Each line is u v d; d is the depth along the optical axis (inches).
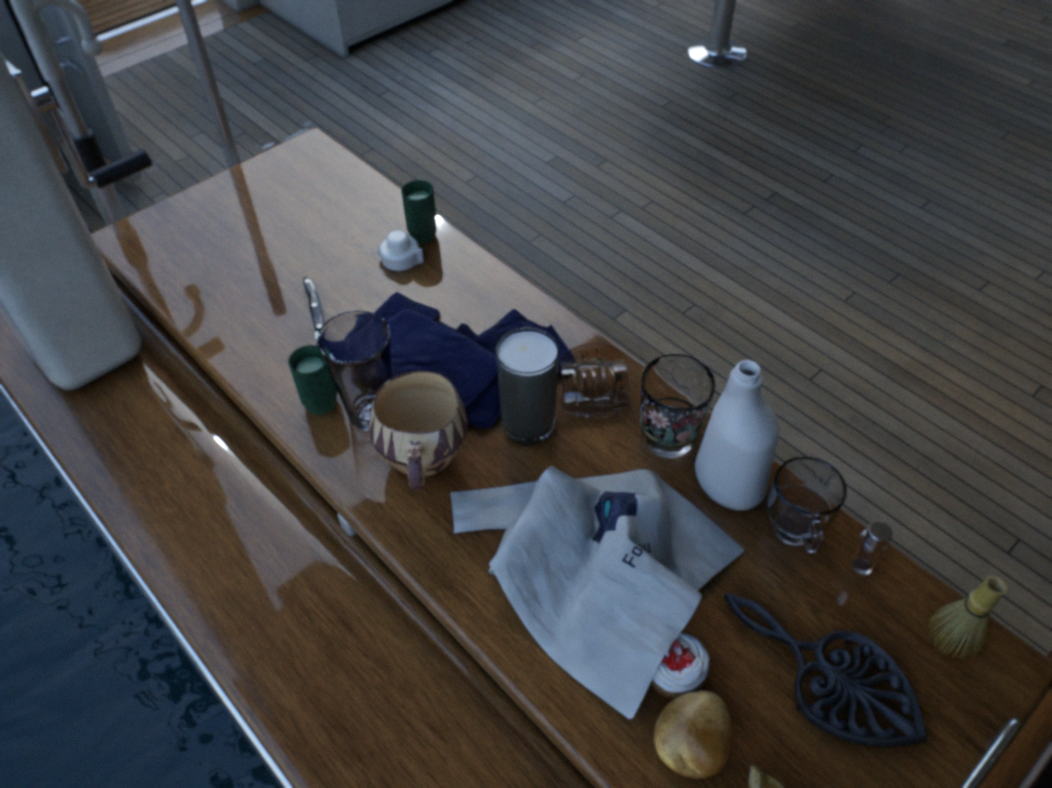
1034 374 93.39
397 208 58.48
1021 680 37.65
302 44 138.68
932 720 36.61
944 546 80.36
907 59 133.80
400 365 47.79
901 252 105.93
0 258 43.61
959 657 38.33
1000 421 89.44
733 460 40.40
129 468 48.17
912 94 127.69
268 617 42.47
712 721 34.43
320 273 54.51
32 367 52.99
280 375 49.19
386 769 37.90
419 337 49.16
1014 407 90.58
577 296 101.74
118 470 48.09
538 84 130.52
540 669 38.20
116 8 146.89
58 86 52.44
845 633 38.32
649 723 36.67
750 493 41.77
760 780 33.41
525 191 114.29
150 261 55.40
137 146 121.66
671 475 44.60
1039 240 107.03
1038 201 111.79
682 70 132.54
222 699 60.72
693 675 35.99
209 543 45.11
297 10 138.88
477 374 47.17
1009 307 99.80
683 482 44.32
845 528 42.51
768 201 112.41
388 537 42.49
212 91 59.36
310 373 44.72
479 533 42.57
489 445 45.93
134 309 56.06
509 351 42.66
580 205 112.33
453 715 39.35
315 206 58.72
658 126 123.28
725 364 94.79
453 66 134.00
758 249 106.57
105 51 138.01
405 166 118.03
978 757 35.65
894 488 84.43
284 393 48.35
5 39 108.37
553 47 137.23
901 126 122.61
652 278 103.53
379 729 38.99
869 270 103.98
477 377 47.12
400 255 53.95
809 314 99.45
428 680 40.39
